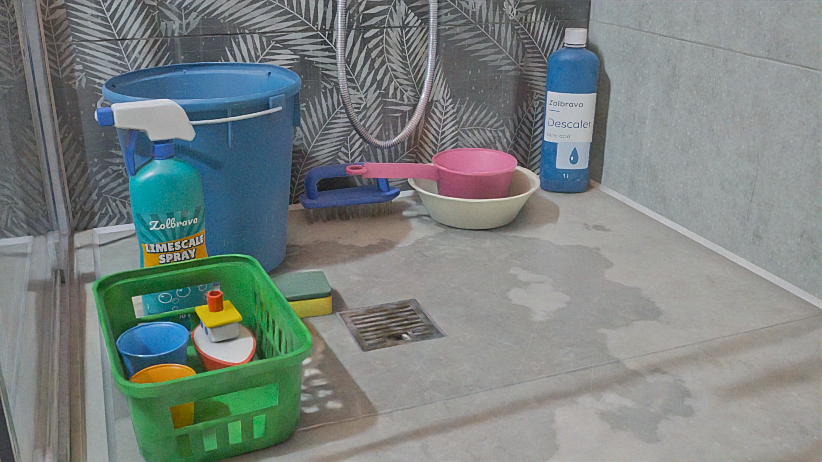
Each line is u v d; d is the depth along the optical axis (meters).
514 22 1.357
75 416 0.763
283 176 1.057
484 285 1.060
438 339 0.925
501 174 1.225
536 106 1.430
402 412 0.790
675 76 1.217
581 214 1.314
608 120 1.394
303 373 0.854
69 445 0.716
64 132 1.149
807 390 0.832
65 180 1.172
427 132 1.367
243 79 1.154
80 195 1.189
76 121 1.150
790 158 1.032
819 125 0.983
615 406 0.803
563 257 1.149
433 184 1.344
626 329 0.952
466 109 1.380
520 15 1.355
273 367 0.689
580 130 1.365
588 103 1.349
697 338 0.933
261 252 1.063
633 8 1.289
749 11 1.063
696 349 0.910
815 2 0.964
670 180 1.260
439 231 1.237
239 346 0.835
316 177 1.245
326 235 1.216
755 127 1.081
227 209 1.005
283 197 1.073
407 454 0.728
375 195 1.279
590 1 1.408
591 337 0.933
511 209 1.230
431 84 1.249
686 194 1.229
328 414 0.785
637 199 1.346
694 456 0.729
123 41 1.136
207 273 0.884
